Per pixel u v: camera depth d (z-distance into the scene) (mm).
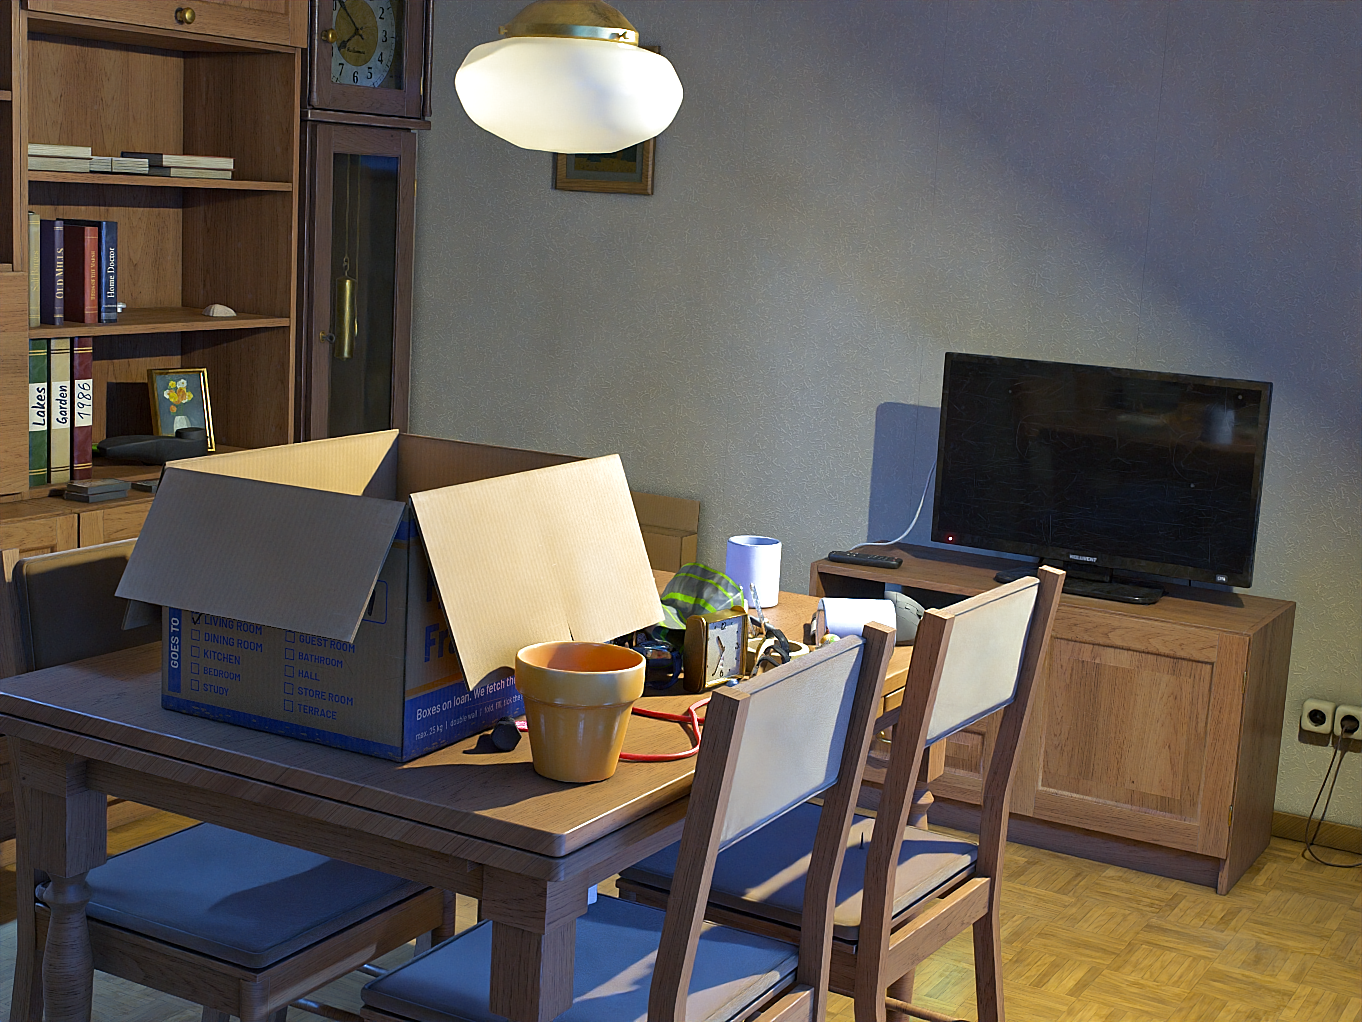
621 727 2031
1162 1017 3309
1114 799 4002
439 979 2213
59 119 4168
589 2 2401
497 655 2071
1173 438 4041
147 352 4482
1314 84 4095
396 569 2033
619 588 2323
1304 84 4105
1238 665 3830
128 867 2505
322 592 2009
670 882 2589
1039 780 4078
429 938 3346
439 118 5261
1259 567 4272
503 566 2125
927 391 4626
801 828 2819
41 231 3860
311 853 2598
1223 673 3847
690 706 2322
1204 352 4278
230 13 4072
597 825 1925
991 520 4270
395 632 2044
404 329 4917
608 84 2327
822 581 4339
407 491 2565
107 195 4314
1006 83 4437
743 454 4902
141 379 4476
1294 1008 3379
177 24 3944
